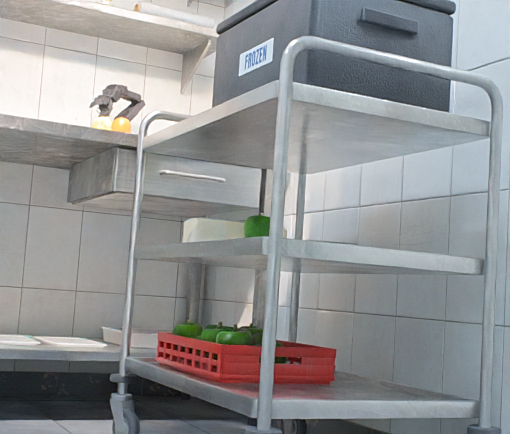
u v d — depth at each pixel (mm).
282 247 1517
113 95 2893
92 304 3134
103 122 2621
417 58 1731
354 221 2396
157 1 3320
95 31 3117
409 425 2073
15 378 2994
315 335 2527
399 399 1738
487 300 1698
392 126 1718
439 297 2020
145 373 2015
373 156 2084
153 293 3244
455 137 1785
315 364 1924
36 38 3097
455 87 2050
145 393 3206
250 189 2693
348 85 1647
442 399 1792
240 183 2679
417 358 2072
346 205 2444
